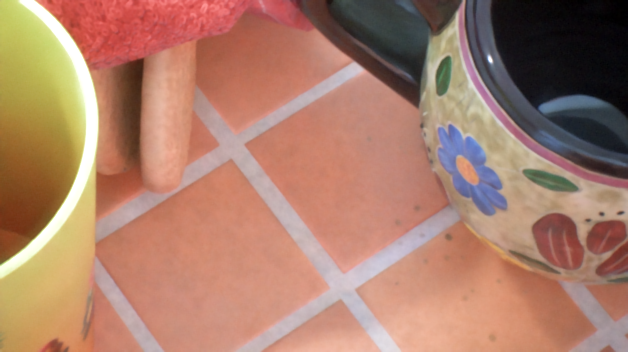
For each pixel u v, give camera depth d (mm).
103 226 525
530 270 487
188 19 461
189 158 535
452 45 458
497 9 514
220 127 541
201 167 534
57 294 421
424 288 517
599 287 518
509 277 519
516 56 529
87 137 398
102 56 460
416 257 522
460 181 470
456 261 521
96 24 454
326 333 510
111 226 525
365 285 517
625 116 534
